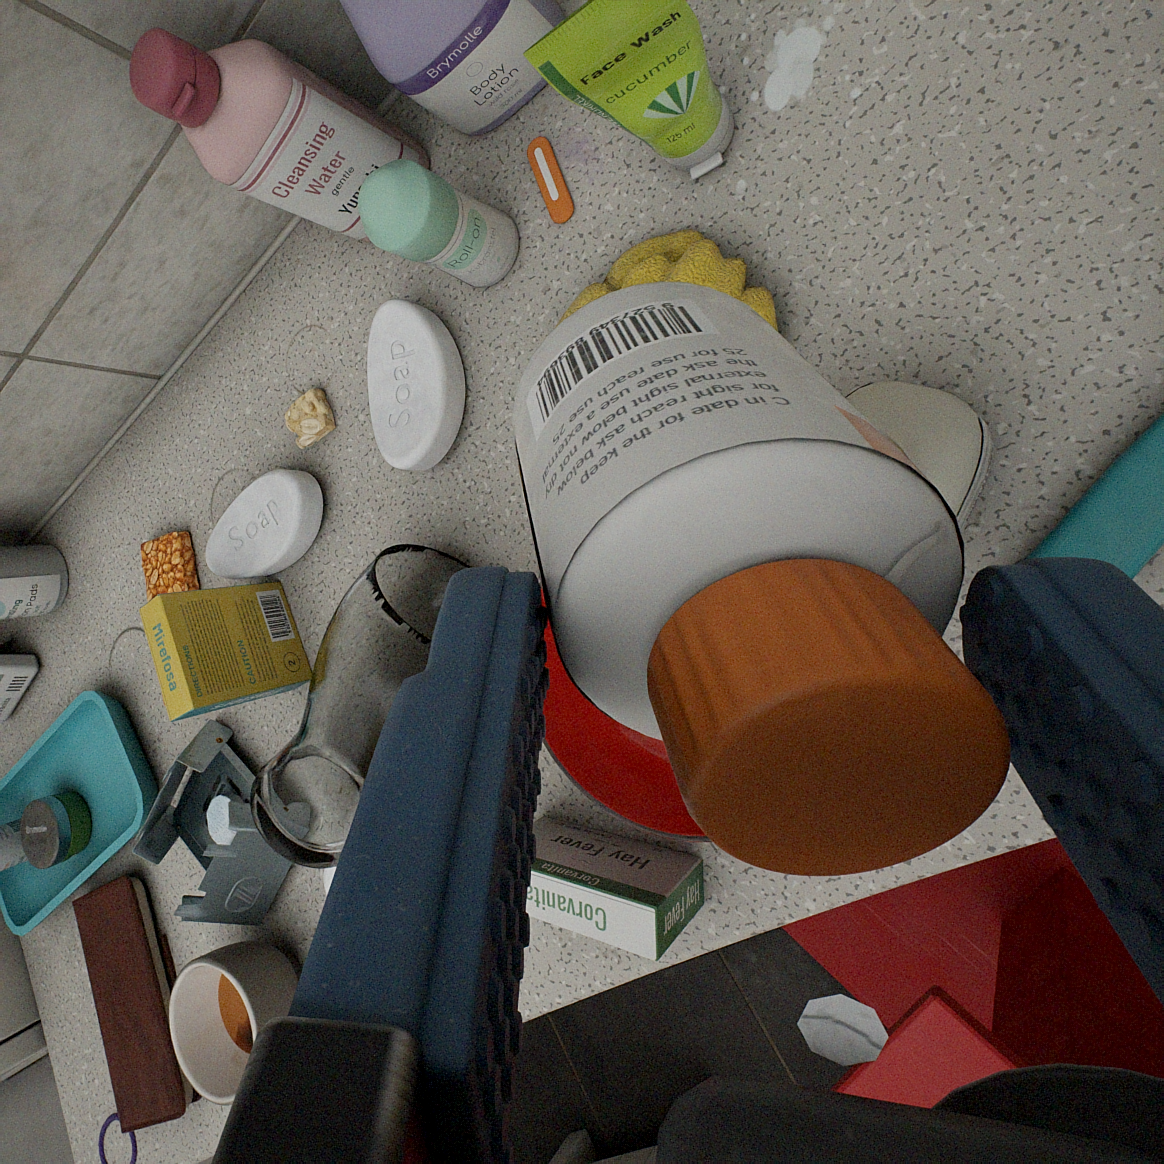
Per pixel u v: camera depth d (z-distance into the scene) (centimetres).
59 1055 68.0
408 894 6.1
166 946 60.6
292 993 50.8
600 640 9.2
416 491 48.2
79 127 41.8
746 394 9.2
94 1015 65.6
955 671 7.2
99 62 39.6
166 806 58.5
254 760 56.1
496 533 45.2
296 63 40.2
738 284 35.6
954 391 33.4
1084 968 81.4
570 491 9.7
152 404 62.1
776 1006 119.8
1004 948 96.8
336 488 51.8
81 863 66.3
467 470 46.2
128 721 62.9
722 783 7.5
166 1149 60.6
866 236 35.1
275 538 51.2
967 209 33.2
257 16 41.2
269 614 52.5
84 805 65.5
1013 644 8.5
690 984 126.5
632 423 9.5
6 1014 68.8
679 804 34.8
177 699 46.1
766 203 37.3
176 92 35.9
